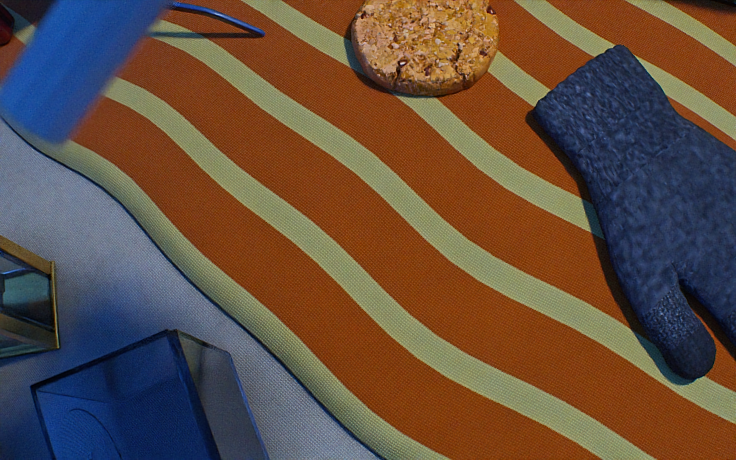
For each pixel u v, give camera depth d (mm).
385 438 311
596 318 319
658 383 302
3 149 403
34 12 441
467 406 312
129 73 406
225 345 340
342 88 382
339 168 364
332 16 401
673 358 295
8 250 318
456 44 366
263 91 388
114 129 392
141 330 348
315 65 389
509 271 333
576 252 332
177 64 403
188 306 350
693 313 300
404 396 317
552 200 343
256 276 348
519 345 319
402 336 328
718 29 367
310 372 327
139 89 400
